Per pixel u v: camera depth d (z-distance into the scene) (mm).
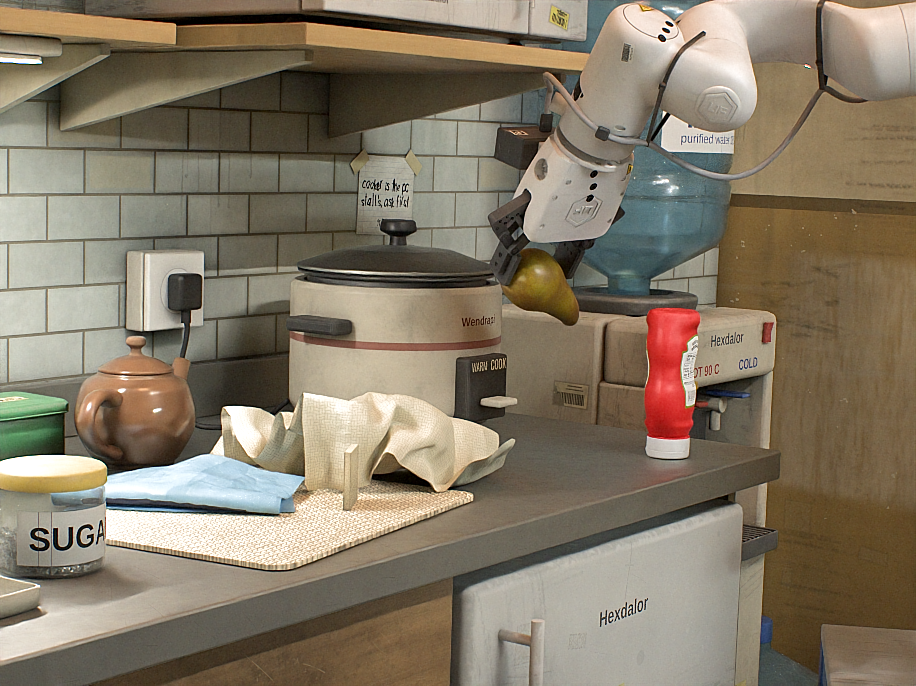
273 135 2045
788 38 1635
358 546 1368
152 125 1890
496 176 2412
